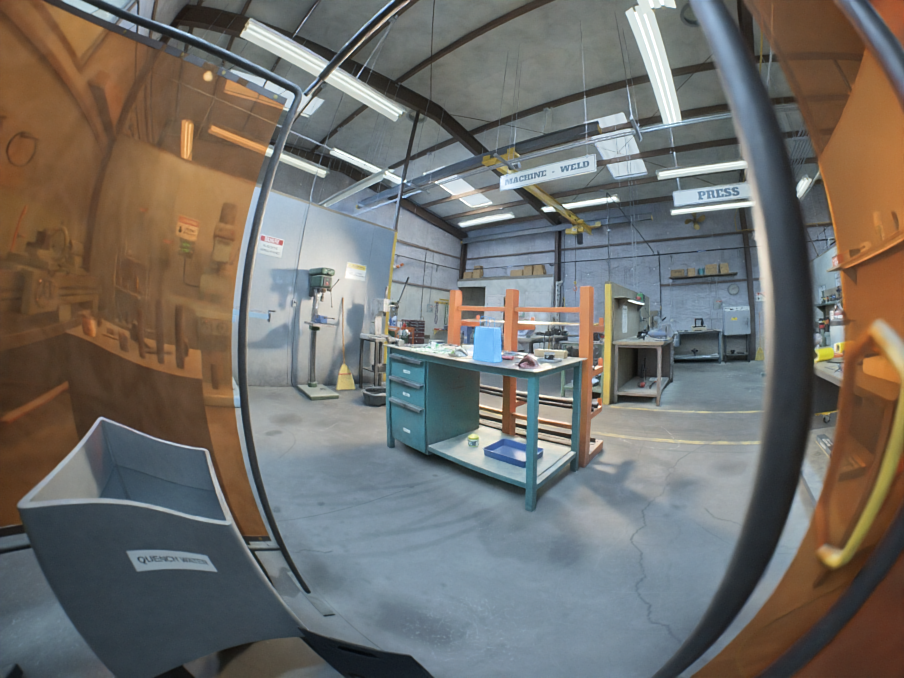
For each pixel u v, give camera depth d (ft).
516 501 5.085
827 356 4.177
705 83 16.197
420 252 35.946
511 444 6.771
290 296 10.836
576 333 32.468
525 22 13.402
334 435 6.799
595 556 3.331
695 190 13.199
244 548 0.496
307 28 10.469
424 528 3.776
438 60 15.750
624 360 15.583
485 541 3.677
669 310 28.312
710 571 2.439
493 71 17.439
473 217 38.794
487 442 6.993
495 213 37.188
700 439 7.919
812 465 3.816
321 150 24.542
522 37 14.547
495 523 4.247
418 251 35.678
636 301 16.048
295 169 22.500
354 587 1.814
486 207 35.708
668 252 29.495
